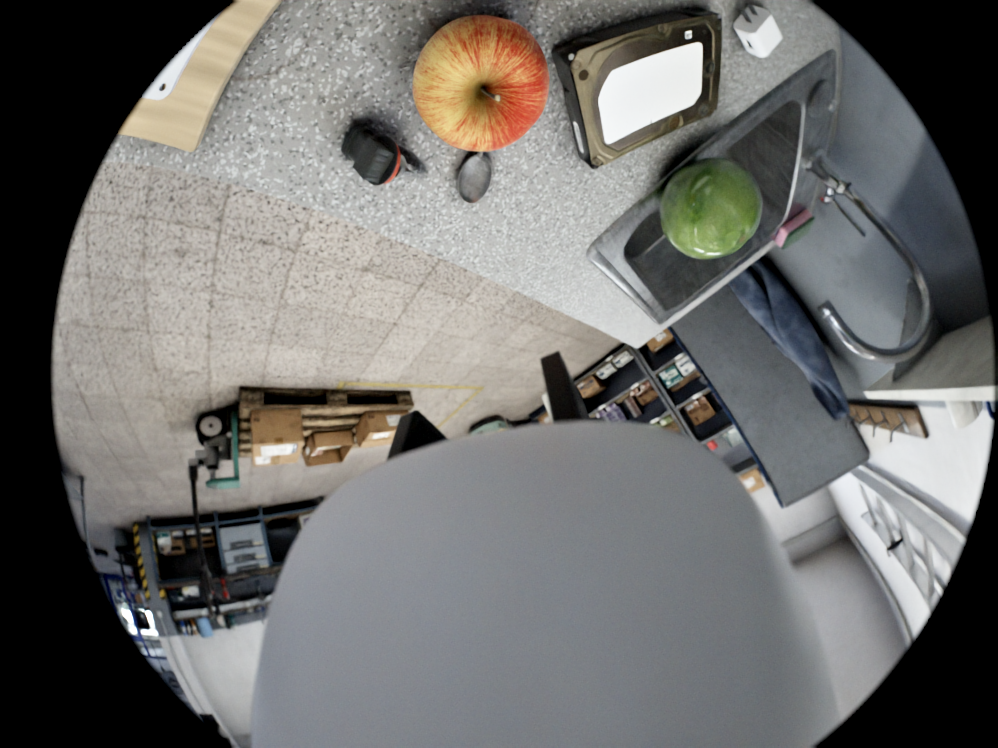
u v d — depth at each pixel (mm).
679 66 151
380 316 1474
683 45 135
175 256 659
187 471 1672
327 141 142
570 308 462
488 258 298
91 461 835
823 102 204
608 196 286
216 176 116
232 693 1520
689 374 3147
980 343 113
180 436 1346
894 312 406
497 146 138
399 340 1713
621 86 160
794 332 884
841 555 1886
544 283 377
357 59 108
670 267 671
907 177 182
